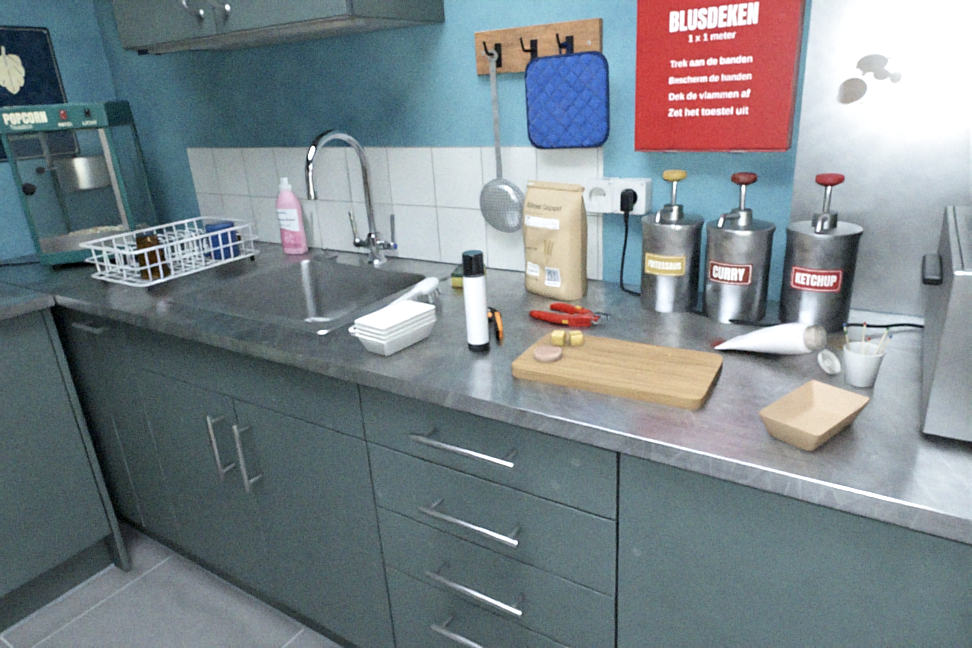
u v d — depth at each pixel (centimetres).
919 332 108.2
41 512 172.9
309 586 149.3
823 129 113.5
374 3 127.9
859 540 75.0
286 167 191.2
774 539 80.9
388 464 118.5
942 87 102.7
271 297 173.8
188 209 226.7
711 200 128.0
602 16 128.0
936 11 100.1
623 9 125.4
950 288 70.9
